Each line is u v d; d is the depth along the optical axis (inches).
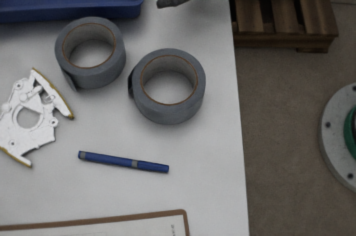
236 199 23.85
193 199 23.75
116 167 24.27
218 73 26.92
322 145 60.14
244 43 65.59
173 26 28.16
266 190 58.62
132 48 27.36
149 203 23.55
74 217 23.02
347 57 67.86
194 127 25.43
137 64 24.90
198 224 23.21
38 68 26.54
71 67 24.66
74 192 23.58
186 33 27.99
